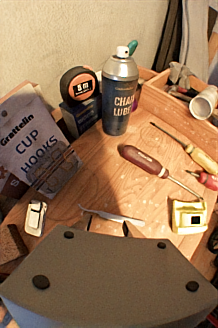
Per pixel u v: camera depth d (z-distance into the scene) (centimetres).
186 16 19.3
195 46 30.1
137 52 40.9
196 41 27.8
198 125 21.9
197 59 35.3
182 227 16.1
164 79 30.5
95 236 6.7
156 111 27.4
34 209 18.0
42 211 18.4
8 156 11.7
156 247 6.0
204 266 72.9
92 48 25.0
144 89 24.6
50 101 28.7
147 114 28.9
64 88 16.8
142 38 34.8
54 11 9.0
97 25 18.5
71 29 15.9
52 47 17.1
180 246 16.9
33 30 10.3
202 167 23.5
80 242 5.7
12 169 12.6
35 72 19.1
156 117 28.7
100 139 25.1
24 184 19.5
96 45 24.9
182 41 33.4
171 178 20.9
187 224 16.0
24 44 11.7
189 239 17.3
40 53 16.3
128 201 20.3
